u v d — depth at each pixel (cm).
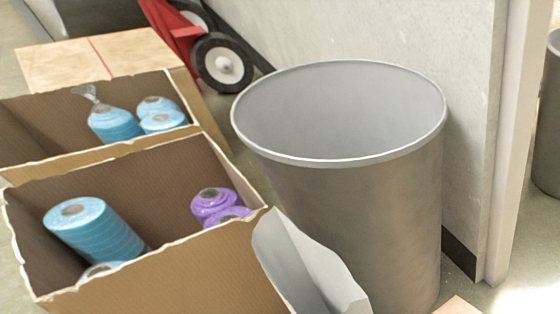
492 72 54.6
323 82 65.2
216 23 178.9
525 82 54.9
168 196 79.5
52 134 87.0
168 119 85.5
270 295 76.5
